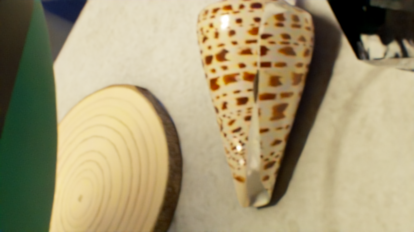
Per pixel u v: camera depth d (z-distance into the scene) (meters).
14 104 0.068
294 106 0.224
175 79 0.290
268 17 0.214
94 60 0.343
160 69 0.300
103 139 0.306
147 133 0.283
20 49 0.067
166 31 0.304
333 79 0.226
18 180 0.069
